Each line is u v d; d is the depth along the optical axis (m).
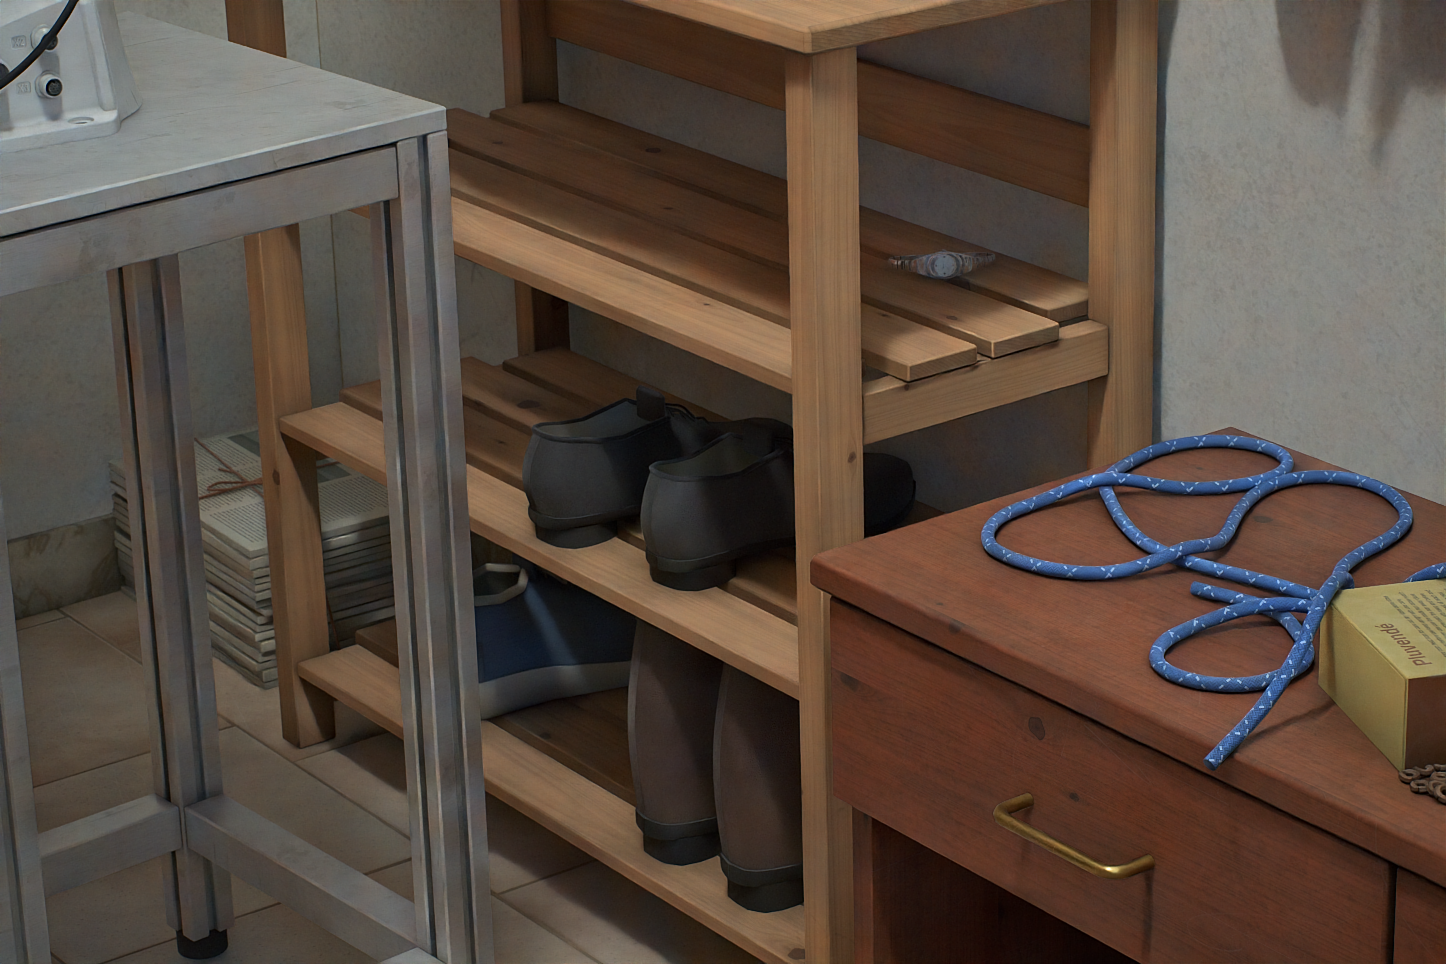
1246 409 2.607
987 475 2.872
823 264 2.439
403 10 3.435
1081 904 2.248
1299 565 2.349
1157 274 2.651
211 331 3.600
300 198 2.320
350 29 3.525
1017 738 2.262
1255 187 2.546
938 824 2.352
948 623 2.284
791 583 2.751
